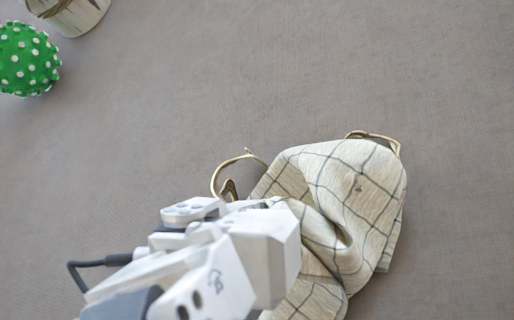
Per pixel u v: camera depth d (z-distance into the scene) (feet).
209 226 0.582
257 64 1.532
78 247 1.574
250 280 0.665
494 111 1.081
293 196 1.192
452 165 1.073
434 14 1.276
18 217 1.814
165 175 1.520
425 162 1.108
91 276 1.486
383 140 1.186
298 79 1.416
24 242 1.728
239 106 1.490
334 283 0.962
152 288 0.490
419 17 1.296
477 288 0.943
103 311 0.495
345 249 0.935
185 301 0.465
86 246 1.557
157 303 0.467
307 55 1.440
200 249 0.569
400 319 0.987
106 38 2.072
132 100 1.784
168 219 0.741
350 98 1.292
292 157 1.114
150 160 1.587
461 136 1.093
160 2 1.982
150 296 0.483
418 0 1.323
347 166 1.013
